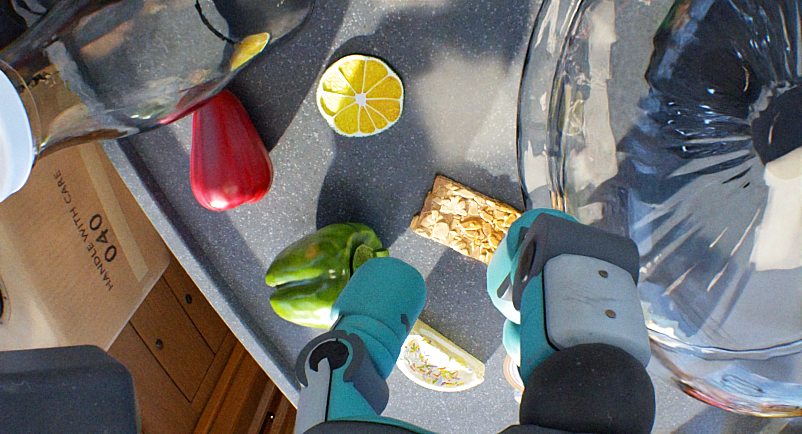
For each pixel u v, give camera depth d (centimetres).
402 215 41.8
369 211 42.0
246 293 48.0
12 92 12.2
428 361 46.5
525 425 8.5
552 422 8.2
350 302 17.3
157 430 115.6
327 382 15.1
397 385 51.2
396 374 50.5
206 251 46.3
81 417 6.2
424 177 40.0
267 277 40.0
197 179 36.1
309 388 15.2
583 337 9.1
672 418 49.7
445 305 45.6
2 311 56.9
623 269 11.1
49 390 5.9
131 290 72.3
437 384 47.3
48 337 57.5
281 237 44.4
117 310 68.6
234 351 150.1
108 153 40.9
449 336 47.2
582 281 10.1
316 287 36.5
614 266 10.8
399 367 46.8
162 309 130.6
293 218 43.3
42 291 55.2
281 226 43.8
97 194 67.4
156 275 79.0
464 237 41.5
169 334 130.5
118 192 72.0
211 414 128.4
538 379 9.0
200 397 134.5
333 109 38.1
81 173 64.5
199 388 135.3
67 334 58.3
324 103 37.9
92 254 65.1
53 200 58.9
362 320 16.9
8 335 59.3
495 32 34.2
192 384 133.2
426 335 45.8
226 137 35.6
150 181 42.7
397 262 18.5
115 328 67.6
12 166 12.5
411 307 18.0
